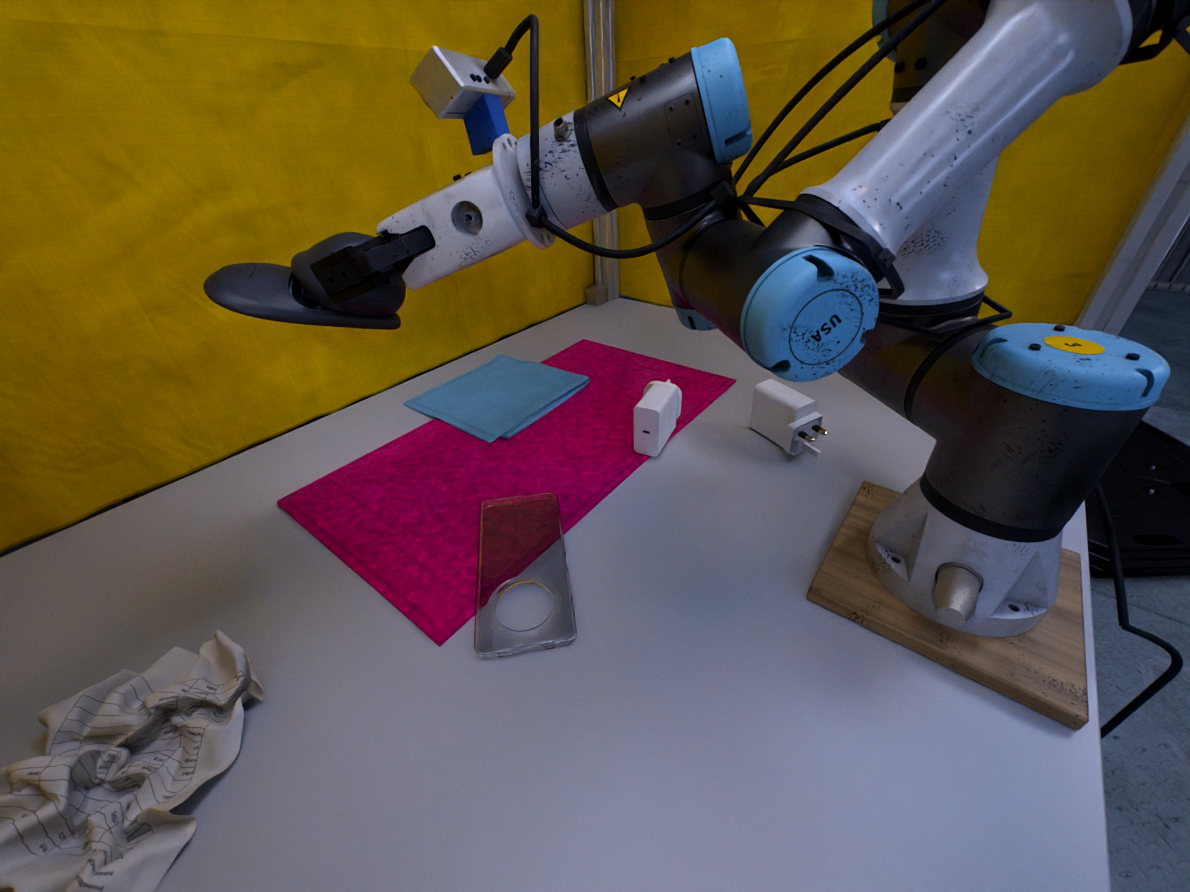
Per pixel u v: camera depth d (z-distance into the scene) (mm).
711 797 291
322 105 580
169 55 468
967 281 347
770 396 573
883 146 224
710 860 266
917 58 291
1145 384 258
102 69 438
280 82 539
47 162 431
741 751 311
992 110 208
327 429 668
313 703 348
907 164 218
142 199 486
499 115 313
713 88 259
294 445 637
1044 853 263
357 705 345
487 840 277
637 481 546
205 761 312
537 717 334
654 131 273
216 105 504
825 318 222
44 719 321
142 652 388
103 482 536
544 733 325
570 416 664
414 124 671
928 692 338
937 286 348
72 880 255
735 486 532
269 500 543
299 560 465
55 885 251
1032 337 304
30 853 263
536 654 373
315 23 550
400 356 770
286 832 284
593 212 317
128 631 405
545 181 299
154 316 521
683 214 301
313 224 611
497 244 314
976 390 312
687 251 304
